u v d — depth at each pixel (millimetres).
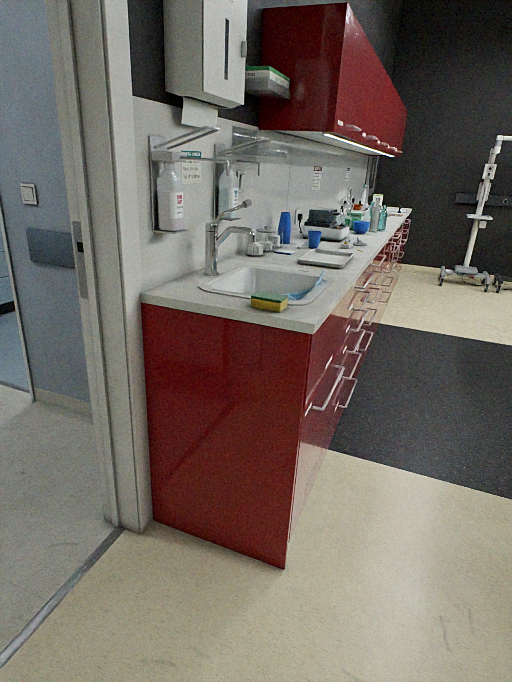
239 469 1385
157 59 1178
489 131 5045
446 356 3255
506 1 4602
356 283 1789
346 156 3633
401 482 1913
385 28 4222
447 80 5026
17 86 1714
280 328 1159
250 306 1218
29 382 2309
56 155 1758
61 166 1767
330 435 1930
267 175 2063
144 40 1116
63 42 1011
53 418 2233
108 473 1503
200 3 1116
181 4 1134
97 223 1168
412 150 5403
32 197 1868
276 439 1288
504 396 2711
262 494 1385
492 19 4694
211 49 1186
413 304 4484
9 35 1649
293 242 2261
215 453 1400
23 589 1356
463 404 2590
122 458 1466
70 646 1207
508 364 3176
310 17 1652
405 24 4992
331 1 2493
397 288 5059
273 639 1253
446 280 5565
